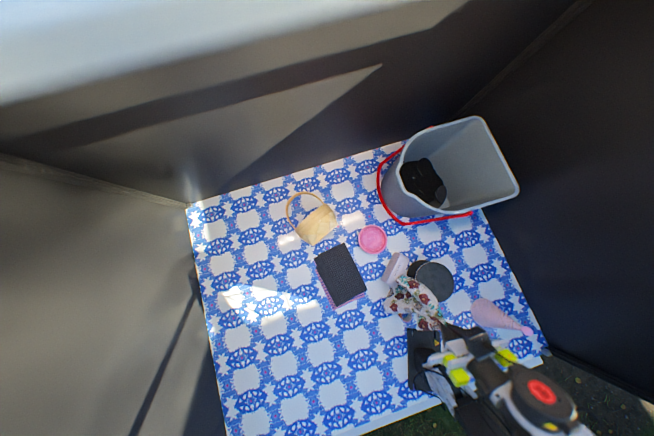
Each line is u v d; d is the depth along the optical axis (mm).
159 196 667
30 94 268
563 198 544
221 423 651
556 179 547
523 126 584
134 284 510
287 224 802
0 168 342
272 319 731
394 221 805
